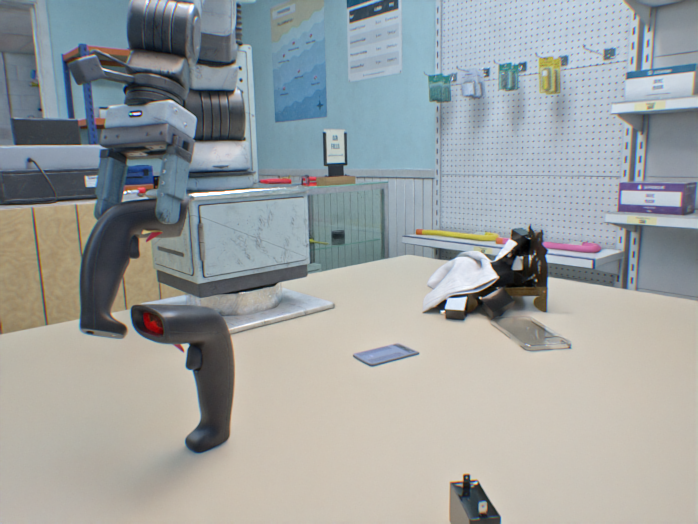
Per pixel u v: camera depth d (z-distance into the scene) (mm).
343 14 3120
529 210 2351
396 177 2972
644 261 2027
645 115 1950
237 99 1019
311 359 842
